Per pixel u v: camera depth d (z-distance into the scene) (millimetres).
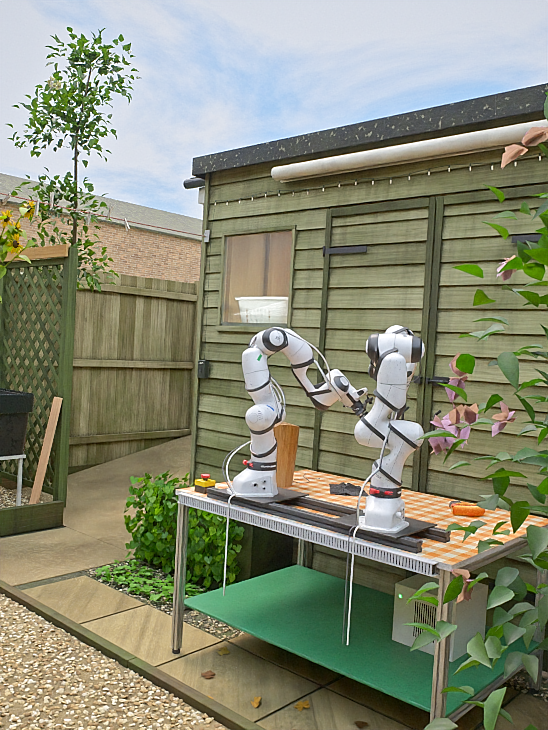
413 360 2596
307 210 4165
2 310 5911
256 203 4443
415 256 3644
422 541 2397
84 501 5908
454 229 3495
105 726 2351
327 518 2636
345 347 3934
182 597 3194
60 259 5310
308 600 3329
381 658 2740
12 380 5808
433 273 3553
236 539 3834
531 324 3224
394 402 2526
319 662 2682
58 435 5256
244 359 2997
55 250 5285
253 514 2818
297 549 4163
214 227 4704
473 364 965
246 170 4509
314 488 3390
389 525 2471
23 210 4682
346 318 3940
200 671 3031
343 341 3949
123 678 2688
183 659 3137
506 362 792
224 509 2930
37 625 3130
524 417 3243
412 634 2858
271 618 3083
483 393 3378
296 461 4171
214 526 3970
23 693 2536
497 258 3336
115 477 6492
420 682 2556
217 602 3238
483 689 2548
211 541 3967
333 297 4005
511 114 3215
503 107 3241
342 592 3465
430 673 2633
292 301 4216
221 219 4669
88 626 3437
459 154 3452
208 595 3321
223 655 3200
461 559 2336
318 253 4094
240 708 2740
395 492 2544
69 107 5728
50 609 3242
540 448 3188
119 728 2340
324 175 4024
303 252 4173
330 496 3226
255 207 4444
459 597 1161
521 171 3277
